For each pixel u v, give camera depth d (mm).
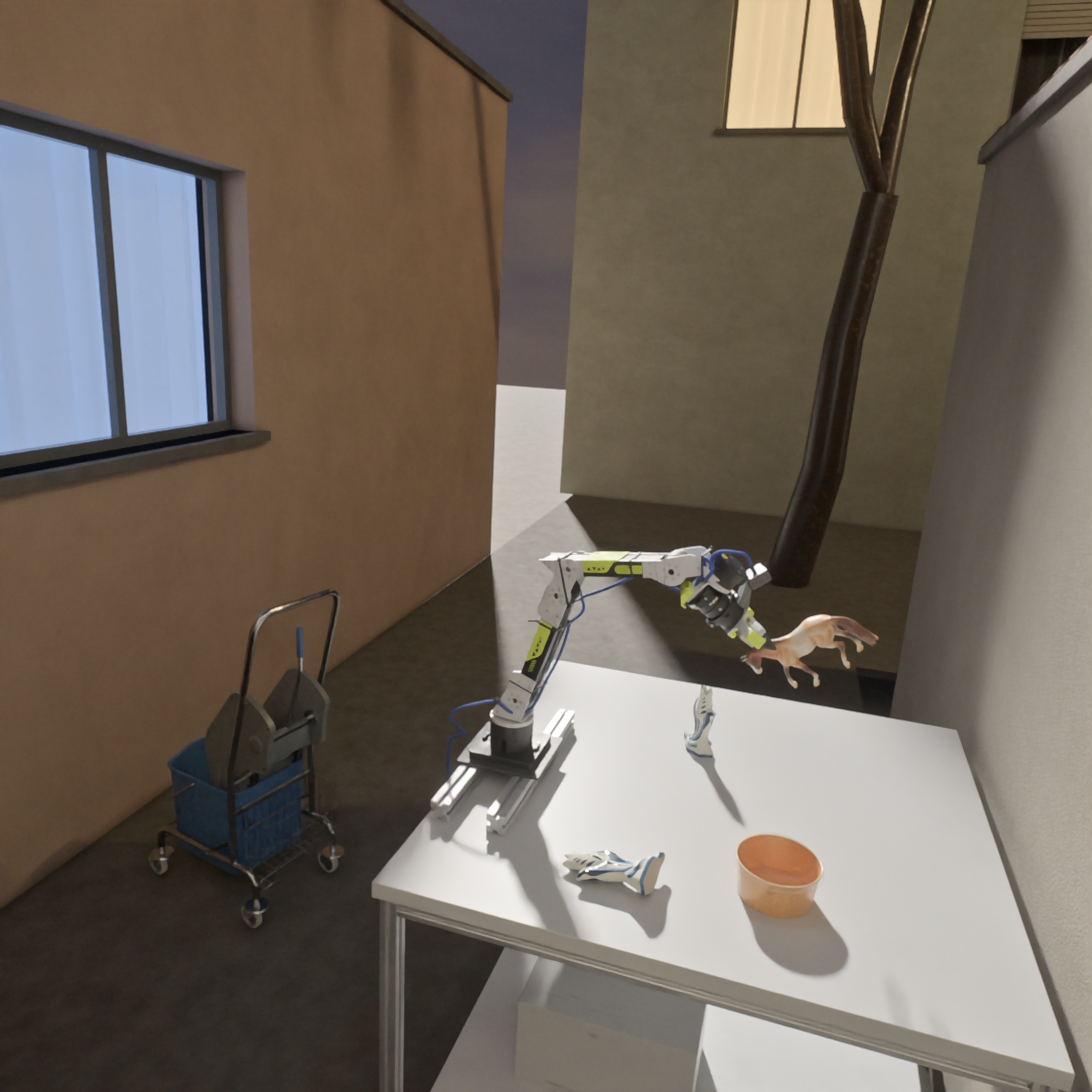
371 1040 2139
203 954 2392
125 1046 2085
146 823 2975
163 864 2691
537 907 1410
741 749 1977
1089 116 1802
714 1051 1885
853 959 1330
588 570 1621
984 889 1517
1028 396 1996
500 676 4347
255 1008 2217
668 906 1429
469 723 3828
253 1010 2211
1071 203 1851
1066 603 1576
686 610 5509
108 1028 2133
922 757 1984
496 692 4159
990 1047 1177
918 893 1496
